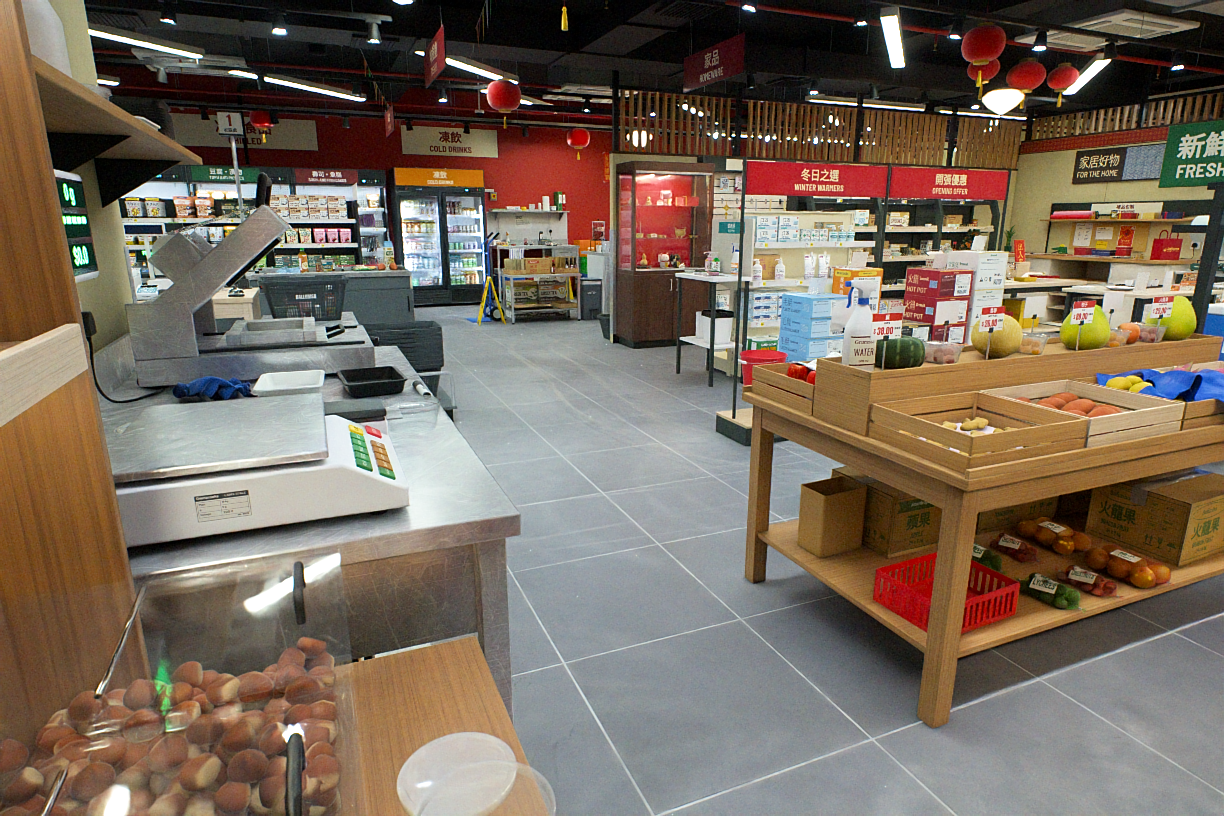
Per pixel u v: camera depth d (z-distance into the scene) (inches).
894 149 339.46
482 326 352.16
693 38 246.96
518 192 465.50
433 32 214.25
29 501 27.14
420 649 35.63
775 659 83.87
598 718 73.82
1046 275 277.45
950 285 178.97
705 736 71.26
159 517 33.30
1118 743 70.43
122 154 65.72
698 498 132.84
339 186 397.97
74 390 26.88
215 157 394.91
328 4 201.92
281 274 220.78
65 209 34.77
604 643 86.98
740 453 158.85
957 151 355.38
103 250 69.66
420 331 179.38
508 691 41.31
